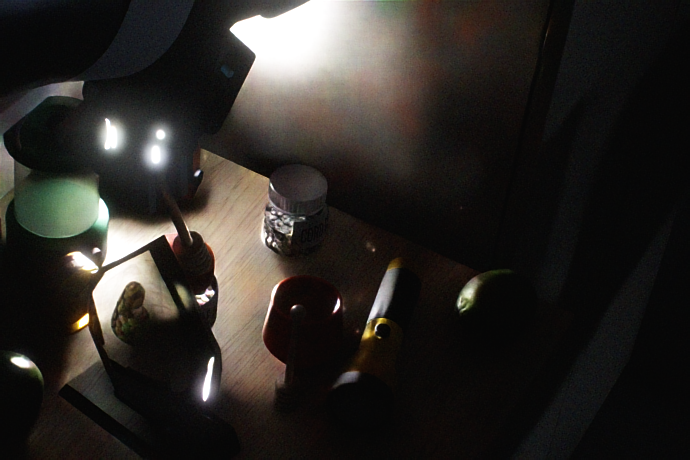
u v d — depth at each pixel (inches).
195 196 62.22
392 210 63.31
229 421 54.35
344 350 57.24
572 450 98.10
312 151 63.62
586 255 75.49
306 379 56.07
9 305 57.11
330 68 60.90
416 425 55.08
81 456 52.64
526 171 59.22
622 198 78.12
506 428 56.45
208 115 39.67
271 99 63.16
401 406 55.63
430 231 62.96
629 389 106.95
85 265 55.39
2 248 59.11
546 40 55.74
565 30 55.16
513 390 56.71
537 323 59.21
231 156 65.89
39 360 55.41
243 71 39.26
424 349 57.68
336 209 62.53
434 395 56.15
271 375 56.03
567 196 66.13
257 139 64.68
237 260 59.94
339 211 62.47
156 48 25.34
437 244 63.16
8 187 61.31
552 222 65.55
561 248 69.42
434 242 63.17
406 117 60.45
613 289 86.92
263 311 58.20
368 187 63.25
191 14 25.45
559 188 64.10
